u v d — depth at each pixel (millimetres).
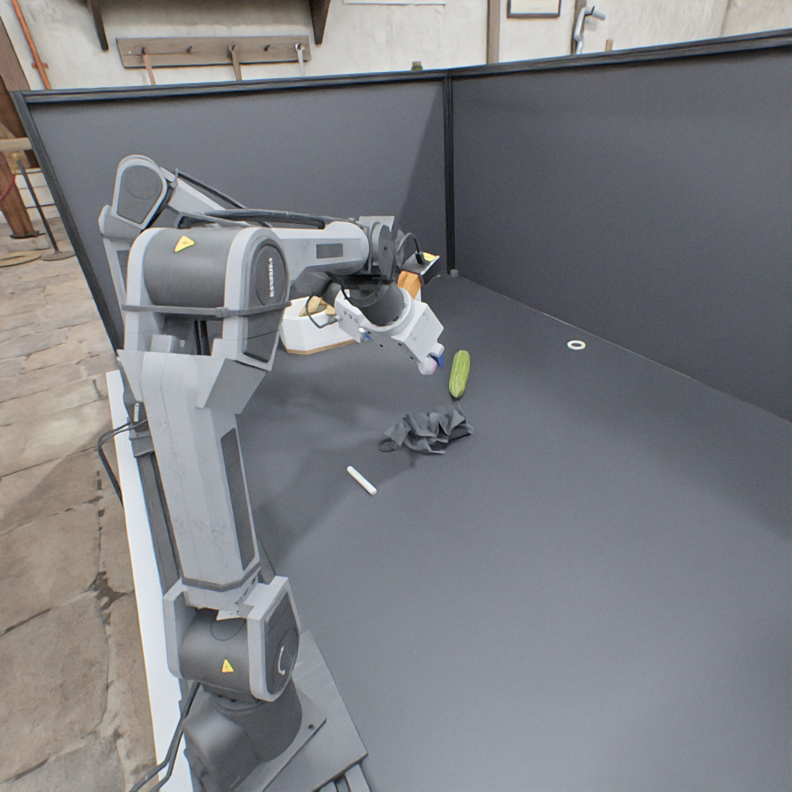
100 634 1421
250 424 973
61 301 3893
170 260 311
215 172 1189
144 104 1068
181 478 320
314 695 484
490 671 540
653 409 934
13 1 1531
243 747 410
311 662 513
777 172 784
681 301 986
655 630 567
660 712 496
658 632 565
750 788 443
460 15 2246
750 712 492
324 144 1287
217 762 391
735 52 786
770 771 452
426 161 1449
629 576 630
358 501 775
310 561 682
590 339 1192
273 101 1188
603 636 565
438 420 853
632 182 999
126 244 738
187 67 1822
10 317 3652
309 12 1946
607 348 1148
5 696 1292
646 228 1003
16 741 1200
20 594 1555
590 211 1108
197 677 381
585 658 545
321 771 430
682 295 980
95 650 1380
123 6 1672
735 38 763
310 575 662
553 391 1008
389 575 655
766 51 752
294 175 1282
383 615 605
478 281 1546
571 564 651
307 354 1215
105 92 1017
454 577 646
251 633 355
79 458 2138
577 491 764
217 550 338
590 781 452
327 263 455
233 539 341
